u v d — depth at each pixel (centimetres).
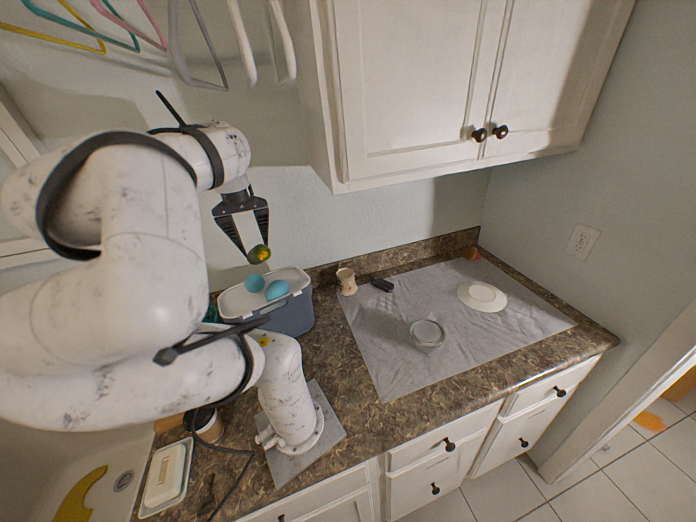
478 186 109.0
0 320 17.4
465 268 109.7
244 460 57.2
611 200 70.8
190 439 60.3
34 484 82.4
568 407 99.2
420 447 66.7
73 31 52.7
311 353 79.5
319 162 65.5
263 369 41.8
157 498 50.0
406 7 43.3
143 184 19.9
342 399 67.0
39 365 17.9
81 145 19.3
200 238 24.3
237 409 66.7
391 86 48.8
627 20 59.4
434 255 119.0
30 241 65.5
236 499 51.7
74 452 92.2
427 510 113.1
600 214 74.1
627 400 77.7
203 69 62.1
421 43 46.8
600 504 110.8
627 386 76.8
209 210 78.8
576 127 68.1
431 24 45.8
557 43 55.3
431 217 109.2
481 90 54.3
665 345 66.2
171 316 18.5
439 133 56.9
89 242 23.5
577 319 83.2
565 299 90.1
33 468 83.4
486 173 106.9
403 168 57.6
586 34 56.4
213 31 59.3
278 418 49.8
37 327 16.9
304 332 84.2
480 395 65.3
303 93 63.8
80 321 16.5
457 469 92.2
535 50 54.5
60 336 16.9
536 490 116.0
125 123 62.4
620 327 76.1
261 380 42.1
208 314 91.9
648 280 67.4
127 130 21.5
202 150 35.7
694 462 120.3
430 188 101.5
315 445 57.7
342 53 43.0
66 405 20.2
